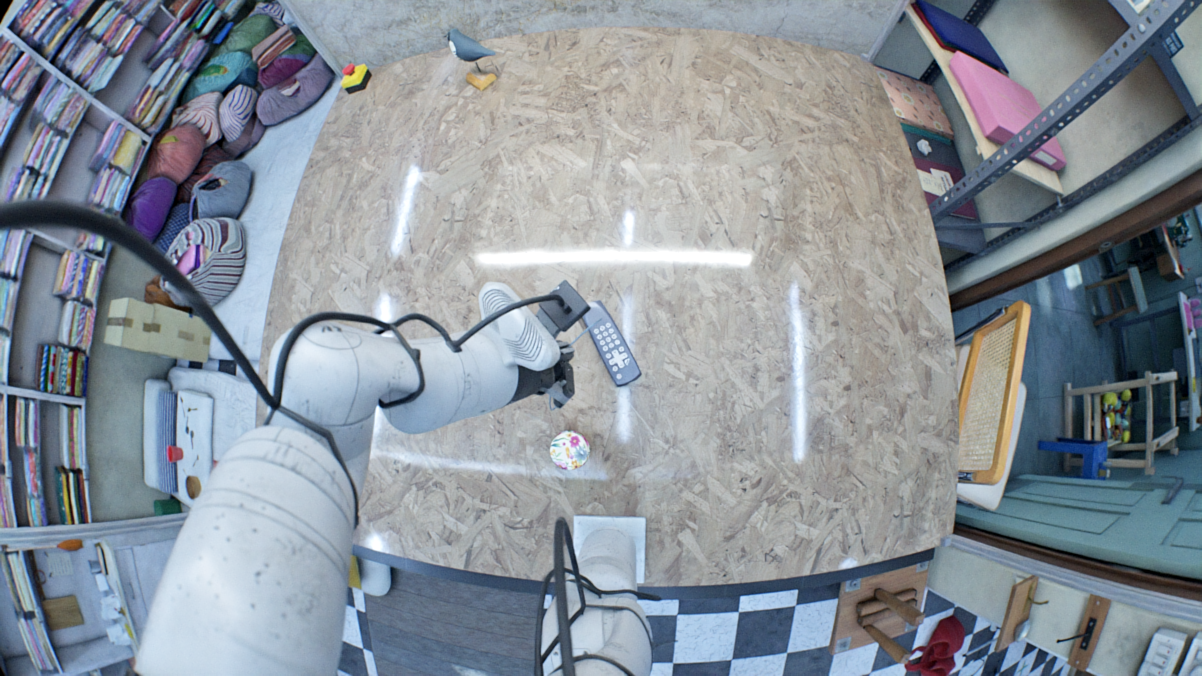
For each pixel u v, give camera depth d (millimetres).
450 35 638
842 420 627
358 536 625
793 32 761
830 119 738
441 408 249
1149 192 223
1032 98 488
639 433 642
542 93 776
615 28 812
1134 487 488
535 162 740
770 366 651
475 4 702
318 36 657
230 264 1433
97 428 842
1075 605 336
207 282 1306
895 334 648
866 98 751
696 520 612
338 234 741
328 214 754
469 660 1258
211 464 1349
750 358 655
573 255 700
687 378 654
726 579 590
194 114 1182
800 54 781
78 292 621
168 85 901
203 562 55
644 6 742
